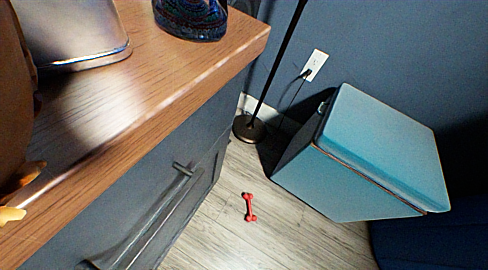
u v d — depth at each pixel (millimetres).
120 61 96
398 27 465
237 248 612
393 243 645
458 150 621
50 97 74
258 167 822
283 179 691
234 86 214
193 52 119
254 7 315
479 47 423
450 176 710
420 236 573
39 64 74
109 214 118
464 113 533
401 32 469
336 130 437
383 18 466
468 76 469
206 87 120
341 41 549
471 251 451
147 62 102
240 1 282
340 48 565
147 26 124
